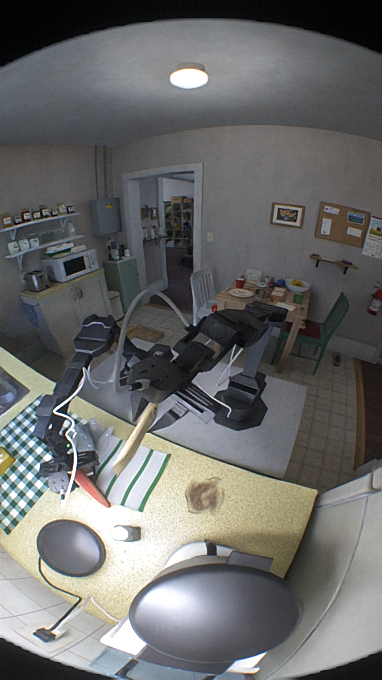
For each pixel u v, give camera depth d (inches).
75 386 17.71
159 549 13.47
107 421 25.38
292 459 53.61
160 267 136.35
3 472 16.98
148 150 62.16
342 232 61.18
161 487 19.04
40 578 7.78
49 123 24.95
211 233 82.41
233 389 28.01
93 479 17.21
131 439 11.54
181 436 27.42
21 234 56.59
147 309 123.43
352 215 55.27
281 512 16.67
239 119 39.60
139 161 67.22
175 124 44.86
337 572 7.30
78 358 19.29
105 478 19.22
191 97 25.28
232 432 28.07
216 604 3.89
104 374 36.36
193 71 11.17
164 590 4.47
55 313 71.69
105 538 13.72
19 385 28.83
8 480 16.46
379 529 7.68
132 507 16.88
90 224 82.23
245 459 24.77
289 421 29.41
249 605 3.75
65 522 13.89
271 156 51.49
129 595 8.70
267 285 82.48
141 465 20.93
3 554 8.20
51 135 33.83
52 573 8.84
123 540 11.59
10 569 6.54
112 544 13.30
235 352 92.49
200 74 12.15
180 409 11.71
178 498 18.15
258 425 28.80
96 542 12.88
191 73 11.68
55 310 71.23
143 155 64.53
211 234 82.73
